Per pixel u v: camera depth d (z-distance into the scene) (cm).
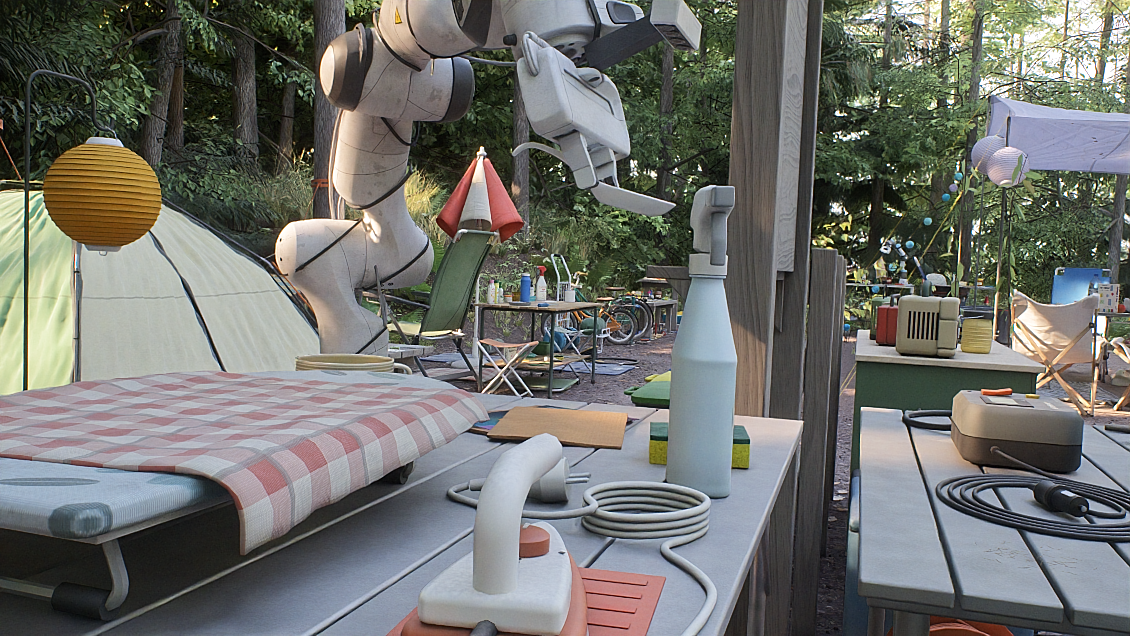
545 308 627.1
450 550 64.2
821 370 232.4
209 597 53.7
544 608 41.7
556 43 88.0
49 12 863.1
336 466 58.4
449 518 72.1
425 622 42.7
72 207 233.0
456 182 1558.9
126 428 61.0
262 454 53.4
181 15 916.3
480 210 750.7
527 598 42.2
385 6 122.8
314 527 68.3
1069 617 64.3
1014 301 675.3
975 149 696.5
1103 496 96.0
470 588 43.1
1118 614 63.1
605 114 93.1
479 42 99.2
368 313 153.6
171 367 316.7
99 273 304.6
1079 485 100.9
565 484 76.7
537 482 76.7
